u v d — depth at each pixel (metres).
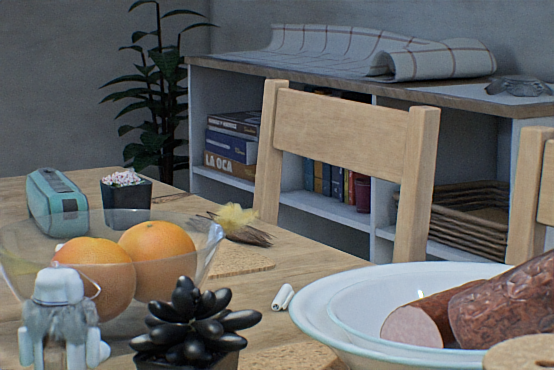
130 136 4.226
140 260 0.982
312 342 0.961
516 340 0.587
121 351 0.950
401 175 1.383
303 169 3.253
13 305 1.079
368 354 0.749
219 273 1.174
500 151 2.933
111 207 1.377
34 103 4.017
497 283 0.782
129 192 1.373
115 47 4.138
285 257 1.252
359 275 0.945
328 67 3.080
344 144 1.497
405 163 1.366
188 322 0.775
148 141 3.814
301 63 3.203
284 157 3.214
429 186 1.357
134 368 0.910
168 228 1.001
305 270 1.199
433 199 2.858
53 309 0.704
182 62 3.934
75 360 0.714
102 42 4.109
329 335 0.862
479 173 2.922
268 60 3.315
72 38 4.049
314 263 1.226
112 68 4.146
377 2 3.372
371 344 0.793
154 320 0.785
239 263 1.212
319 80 2.912
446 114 2.835
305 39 3.478
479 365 0.724
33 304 0.710
